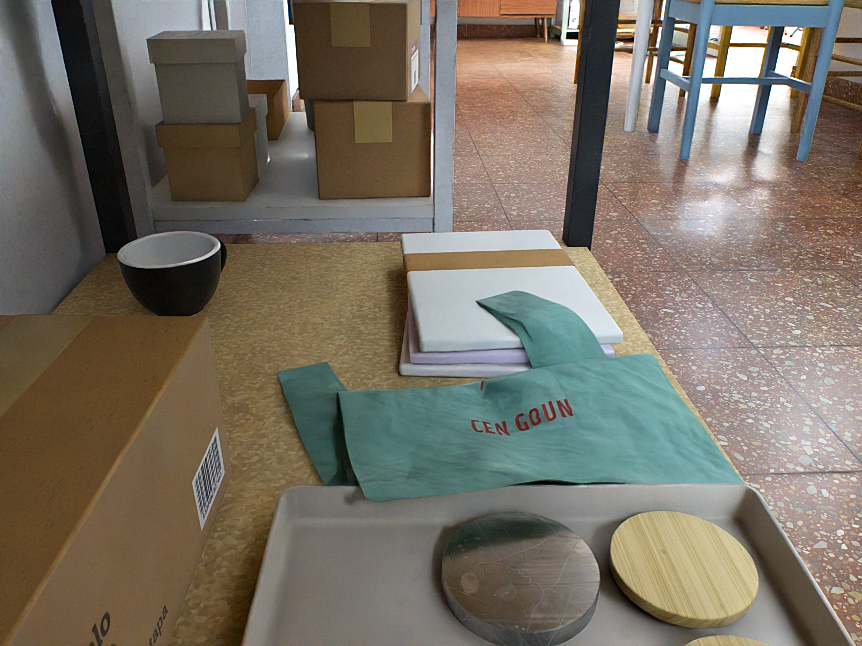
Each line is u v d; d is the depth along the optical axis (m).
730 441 0.903
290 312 0.687
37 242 0.713
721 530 0.404
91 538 0.273
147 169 0.895
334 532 0.422
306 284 0.746
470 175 1.984
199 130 0.881
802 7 1.989
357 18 0.850
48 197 0.737
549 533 0.404
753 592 0.364
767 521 0.402
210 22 1.410
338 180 0.926
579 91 0.778
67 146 0.782
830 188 1.905
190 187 0.918
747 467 0.857
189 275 0.639
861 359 1.091
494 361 0.576
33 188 0.706
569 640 0.357
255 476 0.471
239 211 0.912
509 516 0.416
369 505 0.424
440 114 0.865
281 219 0.921
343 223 0.927
